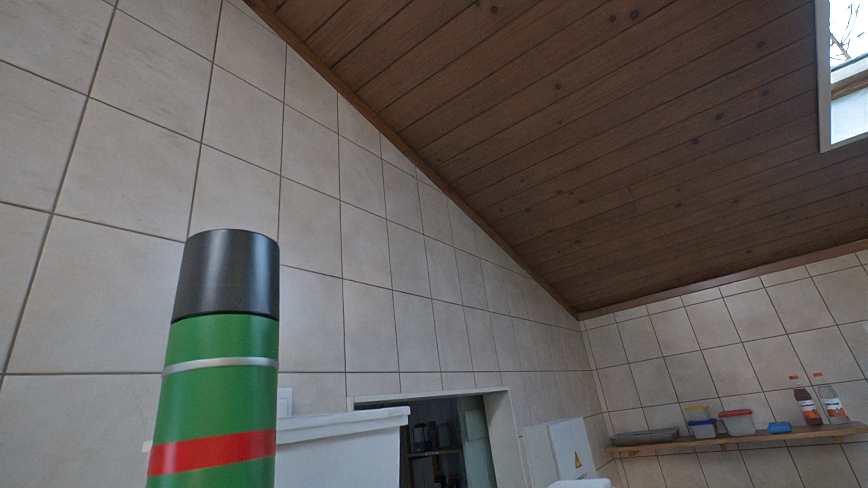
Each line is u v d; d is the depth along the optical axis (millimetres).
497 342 1753
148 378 698
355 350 1096
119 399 657
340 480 497
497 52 1354
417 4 1243
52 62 746
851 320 1995
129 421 658
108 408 642
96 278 687
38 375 594
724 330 2282
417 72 1423
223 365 305
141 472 648
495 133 1618
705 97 1453
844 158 1645
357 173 1370
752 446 2086
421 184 1693
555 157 1703
